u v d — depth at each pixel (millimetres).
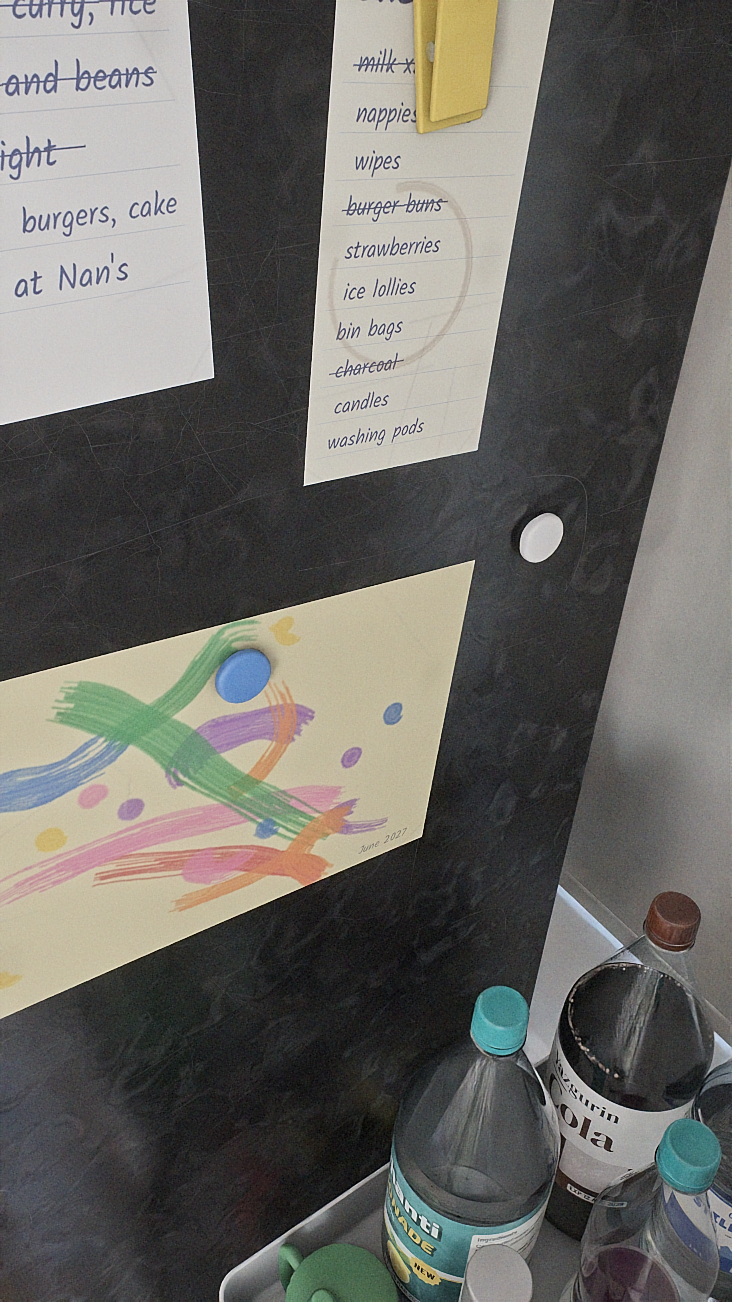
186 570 476
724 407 875
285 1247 733
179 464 445
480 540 585
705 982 1112
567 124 473
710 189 548
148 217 383
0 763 470
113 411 415
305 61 389
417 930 768
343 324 457
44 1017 576
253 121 389
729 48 507
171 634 490
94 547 441
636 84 485
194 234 396
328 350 459
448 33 400
